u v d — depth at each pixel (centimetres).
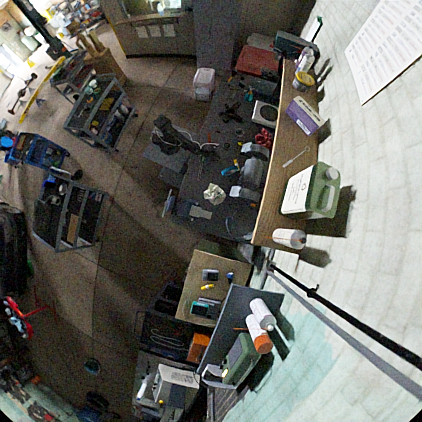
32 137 140.0
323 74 64.6
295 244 46.2
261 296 62.9
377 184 30.3
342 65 44.8
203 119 223.6
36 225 112.9
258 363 53.3
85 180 214.1
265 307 54.0
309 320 40.5
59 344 176.2
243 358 45.4
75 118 140.6
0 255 119.1
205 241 182.6
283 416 20.1
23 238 169.2
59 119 229.8
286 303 58.8
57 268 197.6
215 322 109.4
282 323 54.8
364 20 19.6
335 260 41.0
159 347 111.7
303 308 46.5
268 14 118.5
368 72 28.9
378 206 29.0
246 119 129.5
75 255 201.0
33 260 197.5
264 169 124.5
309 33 75.8
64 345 176.9
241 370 44.3
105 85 145.5
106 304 193.2
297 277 59.0
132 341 186.2
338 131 51.9
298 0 80.4
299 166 66.7
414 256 15.3
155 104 227.5
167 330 117.1
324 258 46.6
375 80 26.6
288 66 74.4
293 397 23.9
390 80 20.3
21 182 215.3
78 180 214.2
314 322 37.8
